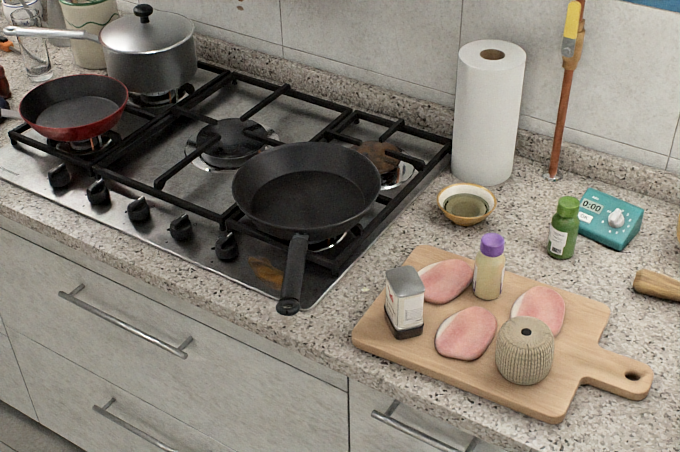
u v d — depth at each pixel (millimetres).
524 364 1127
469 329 1231
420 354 1210
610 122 1496
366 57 1708
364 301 1320
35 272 1693
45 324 1798
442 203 1470
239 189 1411
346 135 1591
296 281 1176
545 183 1549
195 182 1559
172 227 1414
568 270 1367
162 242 1428
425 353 1211
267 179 1474
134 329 1514
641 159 1502
